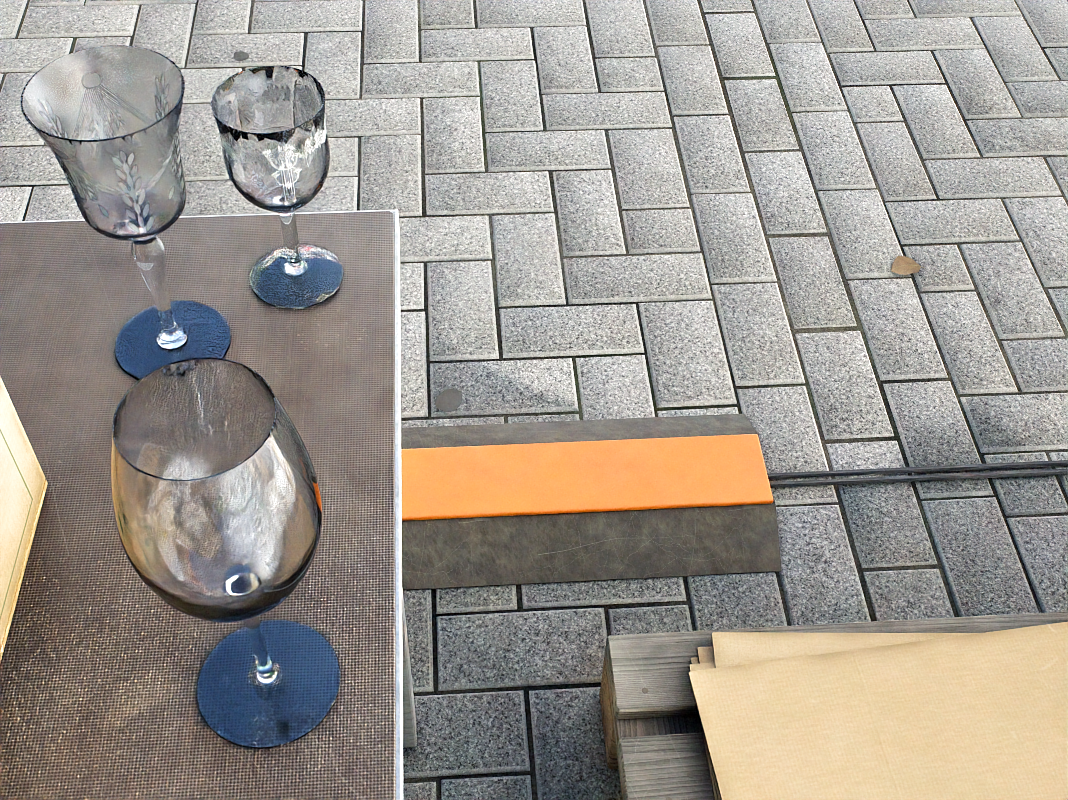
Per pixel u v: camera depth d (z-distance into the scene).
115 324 0.872
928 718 1.364
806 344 1.953
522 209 2.144
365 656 0.710
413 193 2.163
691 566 1.674
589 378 1.897
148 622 0.721
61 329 0.868
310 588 0.738
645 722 1.403
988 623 1.468
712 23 2.520
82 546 0.754
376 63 2.415
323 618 0.725
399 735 0.681
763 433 1.834
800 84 2.389
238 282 0.901
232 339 0.865
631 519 1.682
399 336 0.884
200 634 0.717
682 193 2.179
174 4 2.521
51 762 0.666
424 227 2.107
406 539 1.661
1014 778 1.321
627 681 1.410
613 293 2.015
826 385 1.899
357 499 0.780
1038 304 2.018
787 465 1.797
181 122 2.278
